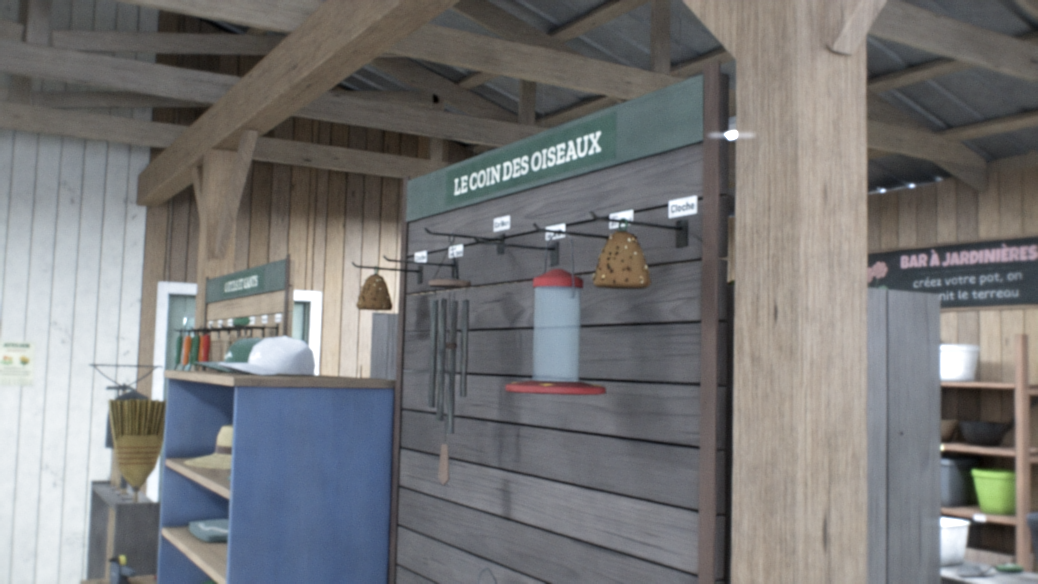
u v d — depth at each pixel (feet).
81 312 20.747
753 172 4.774
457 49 12.944
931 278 19.440
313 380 8.210
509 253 6.887
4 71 13.772
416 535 7.914
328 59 10.639
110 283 21.073
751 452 4.662
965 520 18.441
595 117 6.013
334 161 20.280
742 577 4.658
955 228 19.048
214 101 15.201
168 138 18.624
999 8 14.064
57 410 20.401
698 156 5.189
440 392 6.579
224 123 14.566
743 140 4.849
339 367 23.574
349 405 8.384
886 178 20.579
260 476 7.967
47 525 20.176
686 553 5.066
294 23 11.836
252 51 15.554
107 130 18.076
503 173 6.980
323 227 23.567
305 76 11.302
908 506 5.618
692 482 5.063
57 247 20.580
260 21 11.625
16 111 17.316
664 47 14.733
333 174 23.769
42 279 20.400
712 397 4.945
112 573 13.727
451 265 7.585
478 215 7.333
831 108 4.626
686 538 5.074
